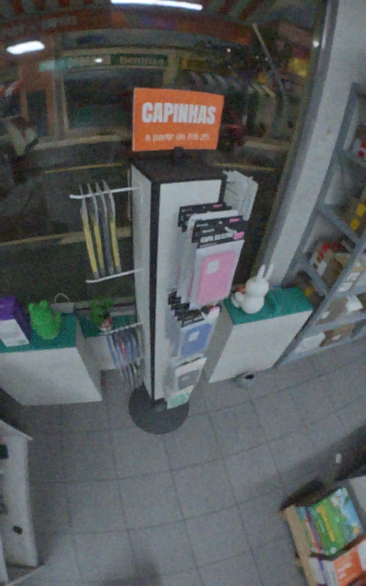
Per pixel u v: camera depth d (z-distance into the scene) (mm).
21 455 1099
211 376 1653
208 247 424
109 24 993
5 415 1350
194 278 468
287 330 1437
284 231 1363
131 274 2503
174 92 384
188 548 903
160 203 468
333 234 1476
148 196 478
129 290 2341
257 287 1119
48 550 770
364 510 827
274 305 1266
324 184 1143
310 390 1703
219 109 442
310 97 826
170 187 452
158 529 986
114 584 685
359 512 858
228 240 434
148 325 777
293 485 1180
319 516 804
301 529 889
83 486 1127
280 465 1291
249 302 1182
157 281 618
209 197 508
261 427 1496
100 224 529
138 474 1233
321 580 561
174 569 796
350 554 569
